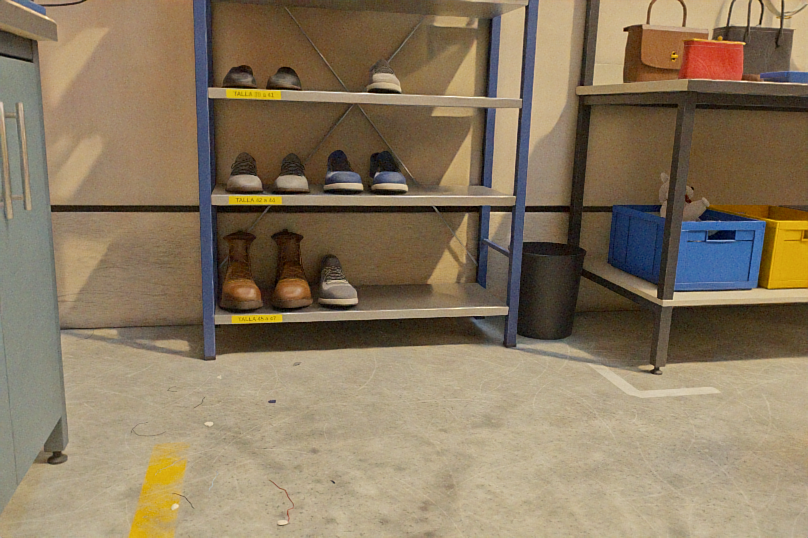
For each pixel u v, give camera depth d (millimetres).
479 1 2047
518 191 2197
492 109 2455
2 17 1039
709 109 2672
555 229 2645
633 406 1862
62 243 2288
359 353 2207
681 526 1316
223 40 2258
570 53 2510
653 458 1578
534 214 2614
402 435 1653
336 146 2407
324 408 1790
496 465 1525
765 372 2147
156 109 2261
